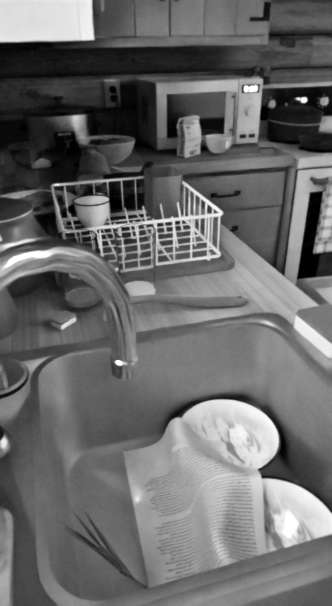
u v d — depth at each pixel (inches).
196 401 29.96
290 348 26.20
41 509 17.13
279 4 86.43
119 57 82.85
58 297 32.37
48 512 17.42
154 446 29.24
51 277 35.29
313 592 14.93
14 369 24.15
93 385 27.22
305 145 78.23
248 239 80.27
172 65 86.23
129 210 49.82
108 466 28.10
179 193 42.05
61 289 32.76
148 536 23.94
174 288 33.27
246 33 74.61
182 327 28.32
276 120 83.89
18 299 32.22
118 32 69.57
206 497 23.49
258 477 24.34
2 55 77.92
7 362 24.73
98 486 26.82
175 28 71.43
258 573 14.92
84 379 26.86
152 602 14.19
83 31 24.35
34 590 14.56
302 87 92.27
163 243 40.78
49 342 27.35
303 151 78.35
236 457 28.40
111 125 87.21
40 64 80.15
